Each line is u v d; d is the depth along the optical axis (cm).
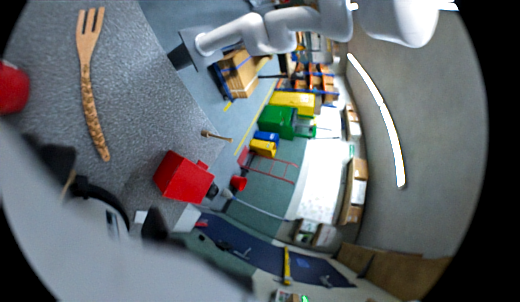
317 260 64.7
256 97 255.5
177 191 20.5
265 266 49.4
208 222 108.6
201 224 85.5
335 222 121.7
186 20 88.3
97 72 9.0
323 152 216.2
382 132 112.2
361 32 125.9
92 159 10.2
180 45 47.8
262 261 57.3
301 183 196.0
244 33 33.1
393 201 44.3
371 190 107.6
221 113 171.0
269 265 51.9
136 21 11.1
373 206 83.3
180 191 21.1
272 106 288.4
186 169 22.1
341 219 114.2
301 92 315.7
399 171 49.2
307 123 279.6
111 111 13.3
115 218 9.5
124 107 15.5
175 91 24.5
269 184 218.5
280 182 213.3
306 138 254.2
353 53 221.6
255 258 60.5
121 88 14.2
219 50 56.6
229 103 182.1
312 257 75.4
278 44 30.4
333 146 213.8
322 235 107.3
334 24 13.9
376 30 5.3
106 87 11.5
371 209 84.8
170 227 25.9
